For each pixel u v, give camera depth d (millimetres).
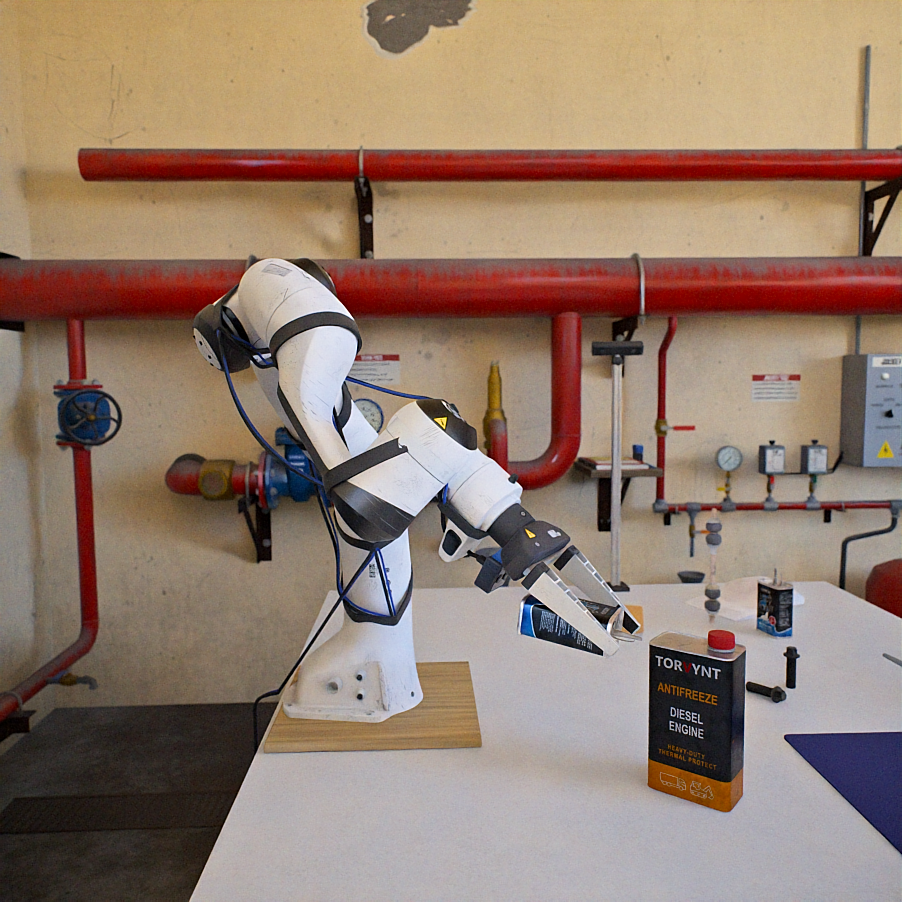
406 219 3042
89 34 2942
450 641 1577
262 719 3020
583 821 928
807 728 1171
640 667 1424
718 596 1666
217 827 2289
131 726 2973
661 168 2824
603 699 1283
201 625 3150
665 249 3089
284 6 2959
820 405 3166
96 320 2809
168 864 2116
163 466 3089
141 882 2042
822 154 2841
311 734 1134
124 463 3083
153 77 2963
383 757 1091
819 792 990
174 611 3141
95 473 3082
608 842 886
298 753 1106
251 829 919
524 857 859
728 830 908
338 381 987
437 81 3002
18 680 2873
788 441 3174
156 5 2942
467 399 3111
